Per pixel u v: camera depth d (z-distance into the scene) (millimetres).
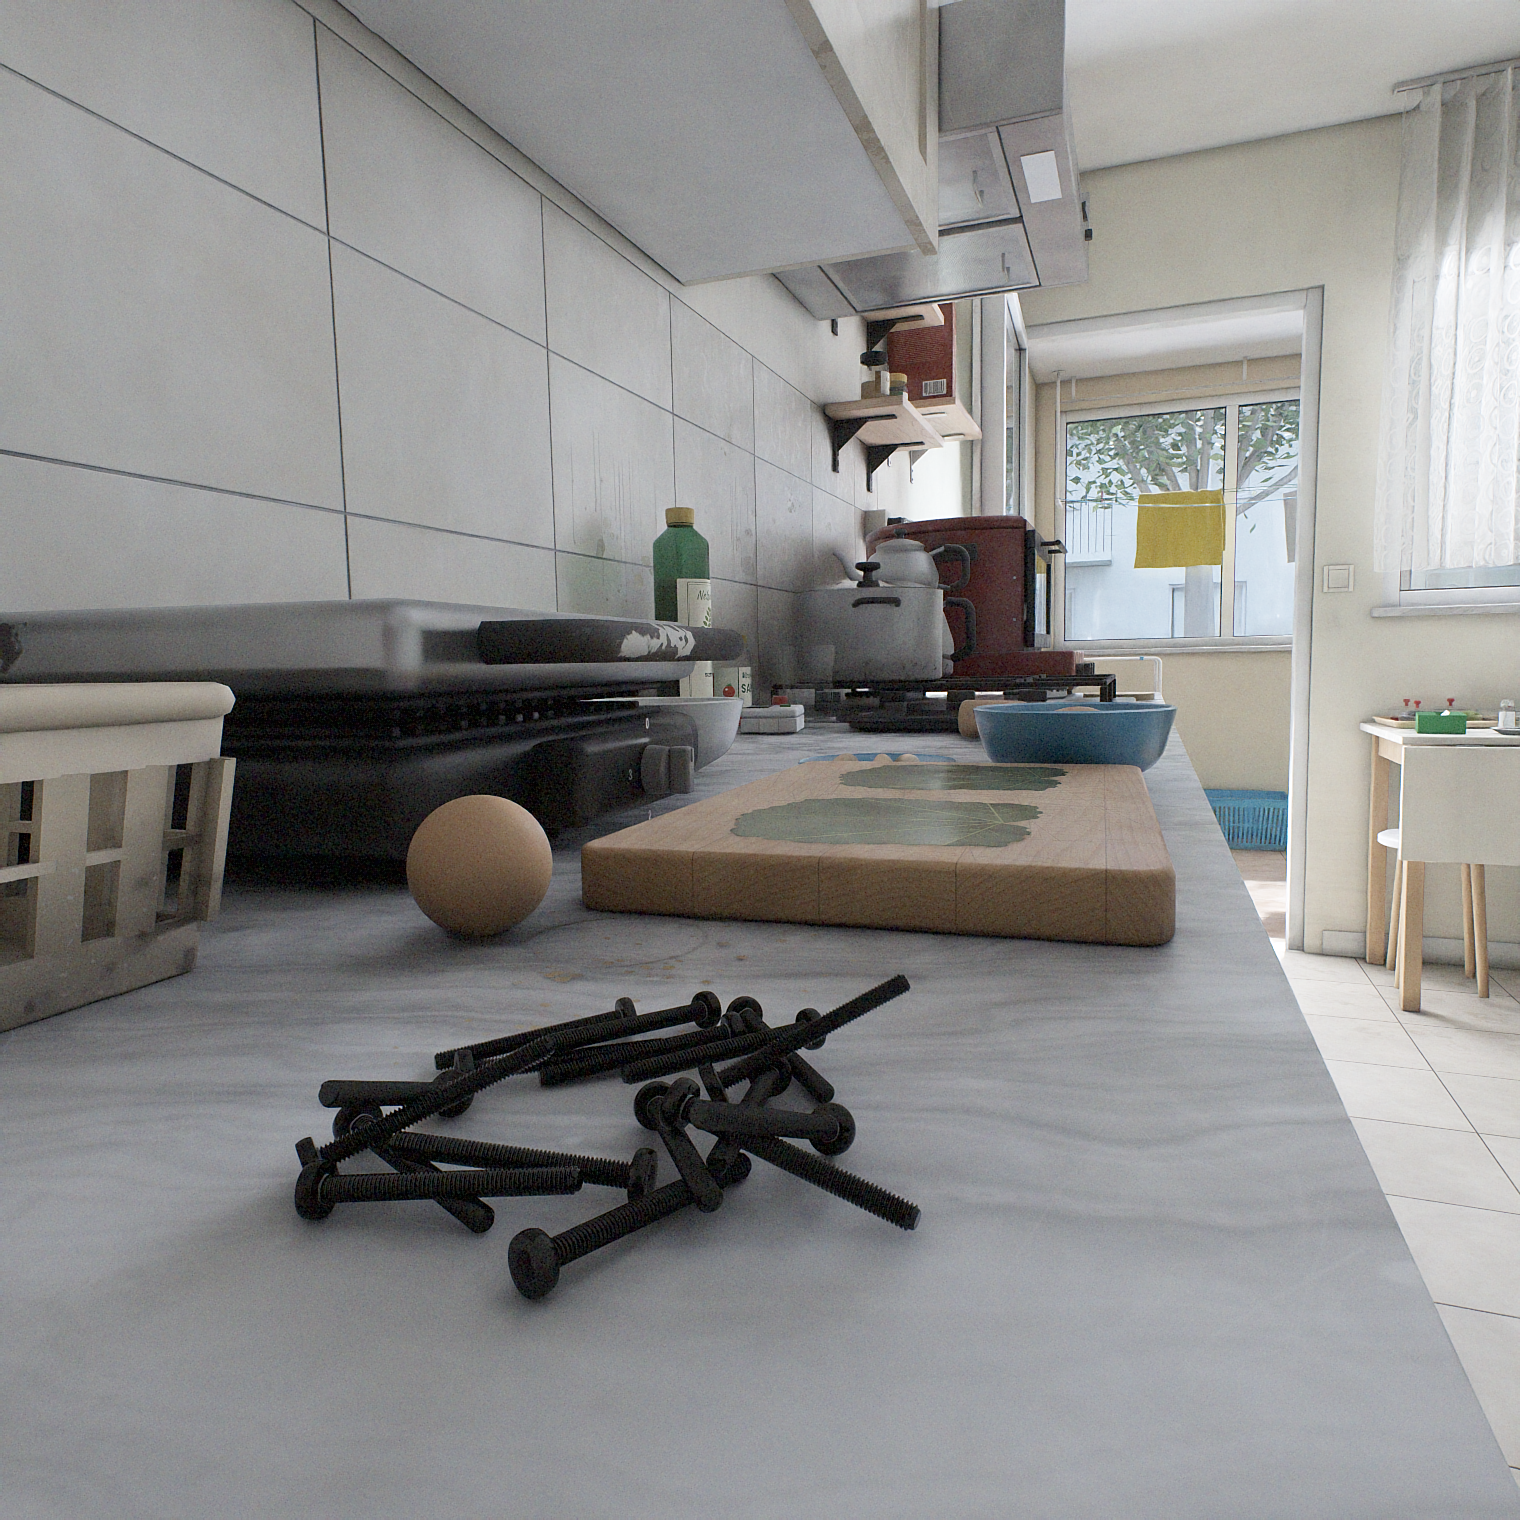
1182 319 3374
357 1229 155
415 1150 164
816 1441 111
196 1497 106
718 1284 139
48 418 578
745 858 328
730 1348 126
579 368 1110
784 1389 119
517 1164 161
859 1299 135
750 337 1586
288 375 735
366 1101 162
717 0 778
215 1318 135
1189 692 5528
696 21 802
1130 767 555
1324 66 2855
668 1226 154
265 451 717
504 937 318
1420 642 3206
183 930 284
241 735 422
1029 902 301
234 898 381
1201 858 419
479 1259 146
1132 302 3402
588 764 443
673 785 498
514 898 300
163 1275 145
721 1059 202
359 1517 103
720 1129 145
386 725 421
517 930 326
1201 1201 158
